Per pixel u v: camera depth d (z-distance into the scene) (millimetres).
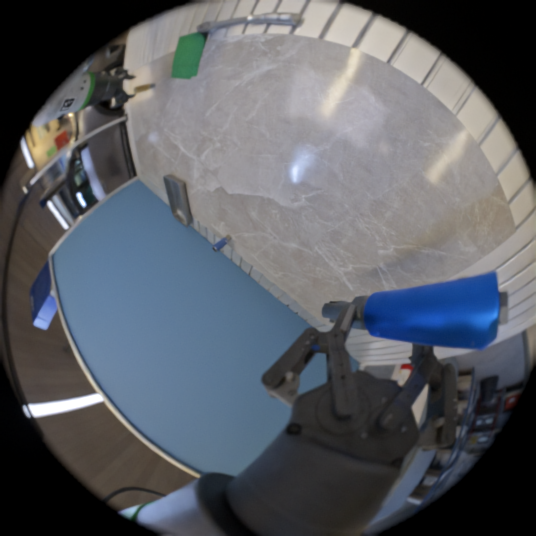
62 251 396
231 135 266
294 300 639
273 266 538
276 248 463
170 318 530
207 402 435
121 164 1268
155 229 660
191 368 477
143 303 515
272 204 357
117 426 818
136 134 418
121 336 426
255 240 497
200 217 608
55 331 822
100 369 323
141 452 721
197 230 716
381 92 77
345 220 276
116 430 734
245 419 439
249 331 600
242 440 390
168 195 584
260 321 629
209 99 203
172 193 594
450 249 152
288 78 123
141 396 356
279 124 204
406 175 147
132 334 449
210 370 495
